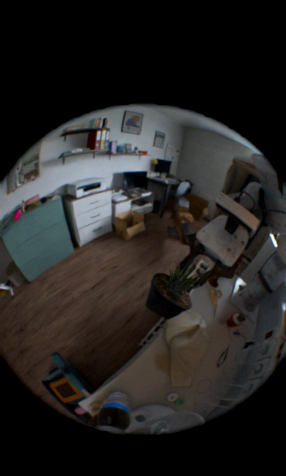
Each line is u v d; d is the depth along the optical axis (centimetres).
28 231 84.1
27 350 67.0
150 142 148.1
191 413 9.8
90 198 126.9
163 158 199.6
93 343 92.6
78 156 98.3
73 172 111.9
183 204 182.9
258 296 39.2
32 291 110.1
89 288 126.6
